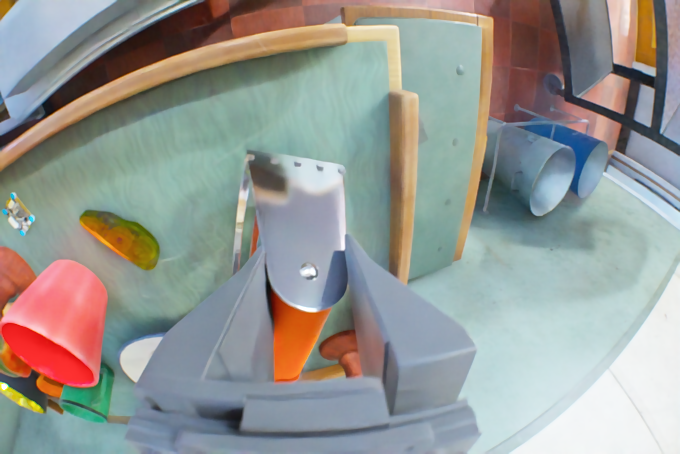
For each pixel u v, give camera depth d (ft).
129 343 0.779
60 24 0.882
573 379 1.407
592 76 2.706
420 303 0.236
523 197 2.798
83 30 1.066
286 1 2.112
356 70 0.562
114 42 1.387
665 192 3.460
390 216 0.822
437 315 0.217
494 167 2.973
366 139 0.668
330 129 0.630
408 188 0.687
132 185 0.560
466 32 1.322
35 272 0.566
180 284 0.769
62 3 0.794
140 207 0.597
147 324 0.832
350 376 1.027
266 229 0.391
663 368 0.998
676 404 0.647
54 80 1.270
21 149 0.328
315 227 0.429
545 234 2.862
